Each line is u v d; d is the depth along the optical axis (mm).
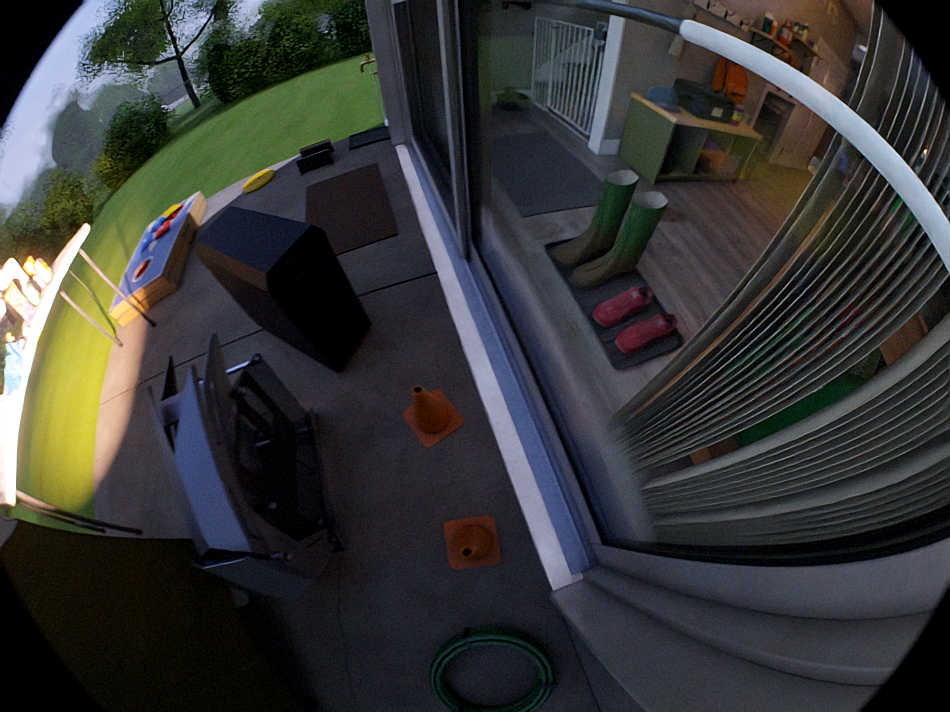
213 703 176
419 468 874
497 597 693
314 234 689
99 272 739
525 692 533
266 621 604
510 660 593
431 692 535
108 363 1062
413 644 618
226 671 276
